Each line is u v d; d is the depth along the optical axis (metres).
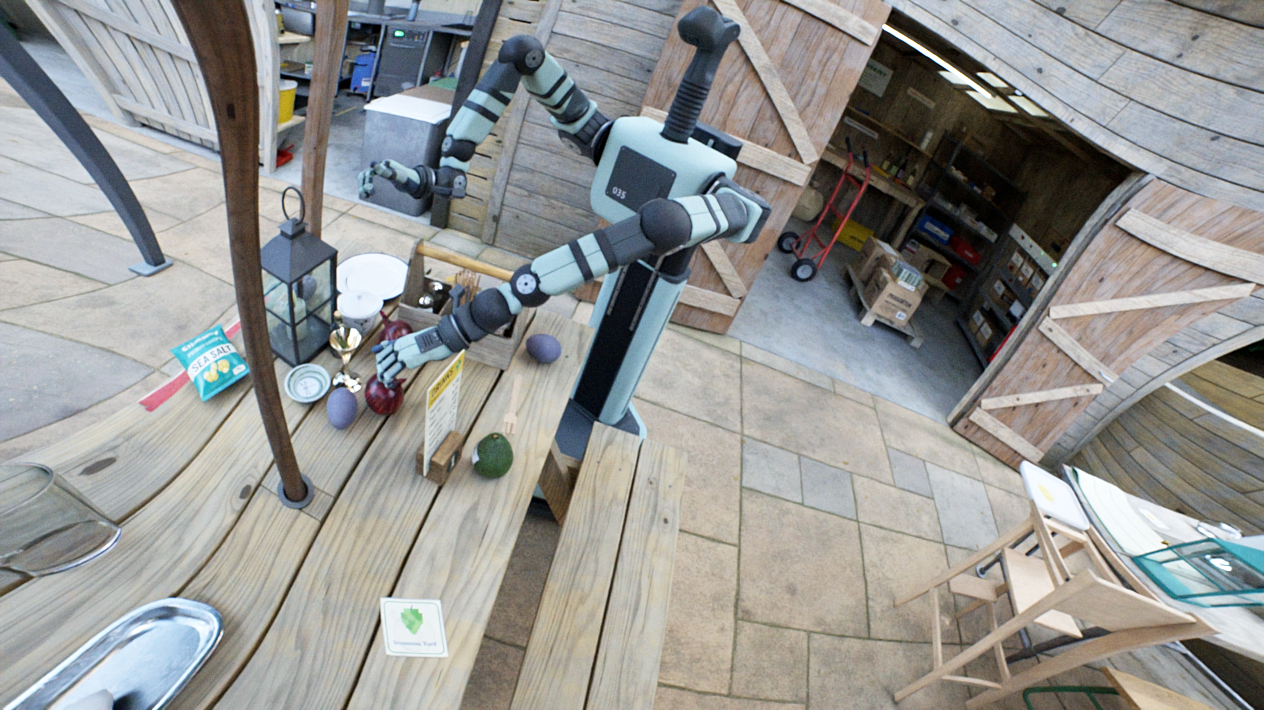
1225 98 1.623
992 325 4.208
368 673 0.511
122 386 1.264
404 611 0.606
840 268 4.382
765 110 1.996
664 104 1.973
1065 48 1.578
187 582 0.485
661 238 0.764
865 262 3.941
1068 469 1.620
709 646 1.463
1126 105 1.660
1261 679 1.952
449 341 0.756
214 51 0.261
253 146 0.324
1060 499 1.380
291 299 0.724
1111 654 1.102
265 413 0.522
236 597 0.494
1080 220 3.363
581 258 0.757
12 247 1.533
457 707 0.528
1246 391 3.153
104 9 2.090
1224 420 2.242
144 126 2.534
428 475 0.780
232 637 0.460
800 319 3.323
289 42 2.157
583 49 2.034
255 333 0.446
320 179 1.369
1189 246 1.839
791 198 2.283
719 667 1.411
